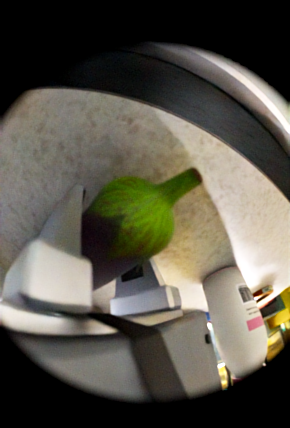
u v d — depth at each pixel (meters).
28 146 0.050
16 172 0.057
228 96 0.061
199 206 0.081
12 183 0.061
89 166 0.063
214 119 0.128
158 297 0.054
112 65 0.062
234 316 0.085
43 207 0.075
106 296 0.157
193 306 0.200
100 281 0.054
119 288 0.068
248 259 0.124
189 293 0.160
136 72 0.072
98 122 0.050
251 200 0.079
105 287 0.140
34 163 0.057
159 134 0.056
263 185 0.072
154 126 0.053
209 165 0.065
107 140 0.056
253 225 0.094
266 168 0.195
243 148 0.181
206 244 0.103
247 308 0.086
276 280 0.195
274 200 0.079
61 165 0.061
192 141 0.058
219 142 0.057
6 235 0.089
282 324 1.289
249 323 0.075
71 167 0.062
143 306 0.055
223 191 0.075
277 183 0.236
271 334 1.345
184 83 0.070
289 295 1.646
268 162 0.152
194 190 0.074
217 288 0.114
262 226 0.095
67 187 0.069
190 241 0.099
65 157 0.058
